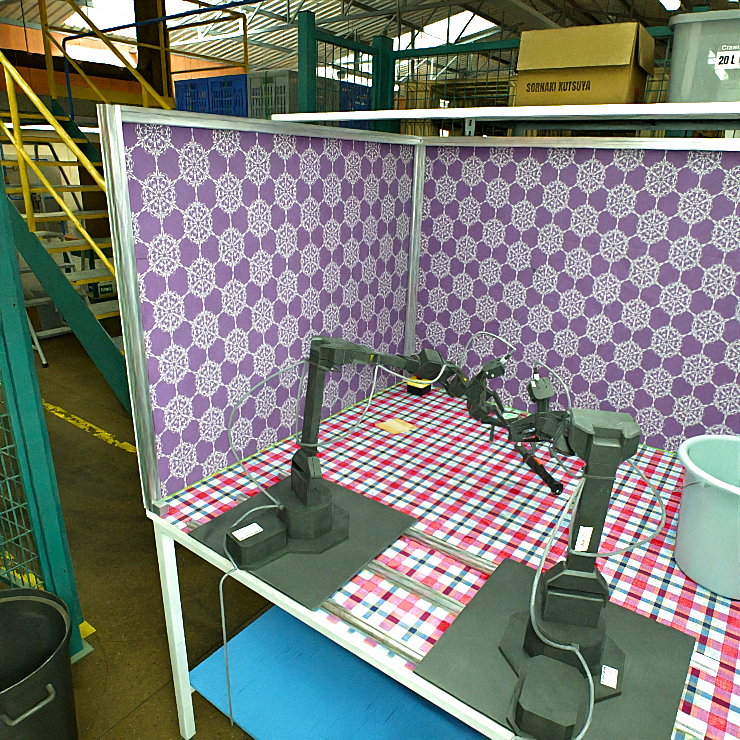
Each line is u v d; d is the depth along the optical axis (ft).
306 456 4.089
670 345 5.577
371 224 6.241
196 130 4.234
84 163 10.254
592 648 3.000
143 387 4.282
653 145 5.137
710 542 3.772
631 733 2.791
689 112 3.033
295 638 5.881
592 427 2.722
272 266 5.183
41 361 15.706
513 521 4.631
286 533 4.091
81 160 10.282
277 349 5.483
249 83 11.741
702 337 5.389
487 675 3.103
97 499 9.463
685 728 2.883
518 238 6.217
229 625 6.984
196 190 4.354
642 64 5.775
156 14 22.890
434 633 3.489
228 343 4.965
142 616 7.068
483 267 6.552
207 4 19.354
